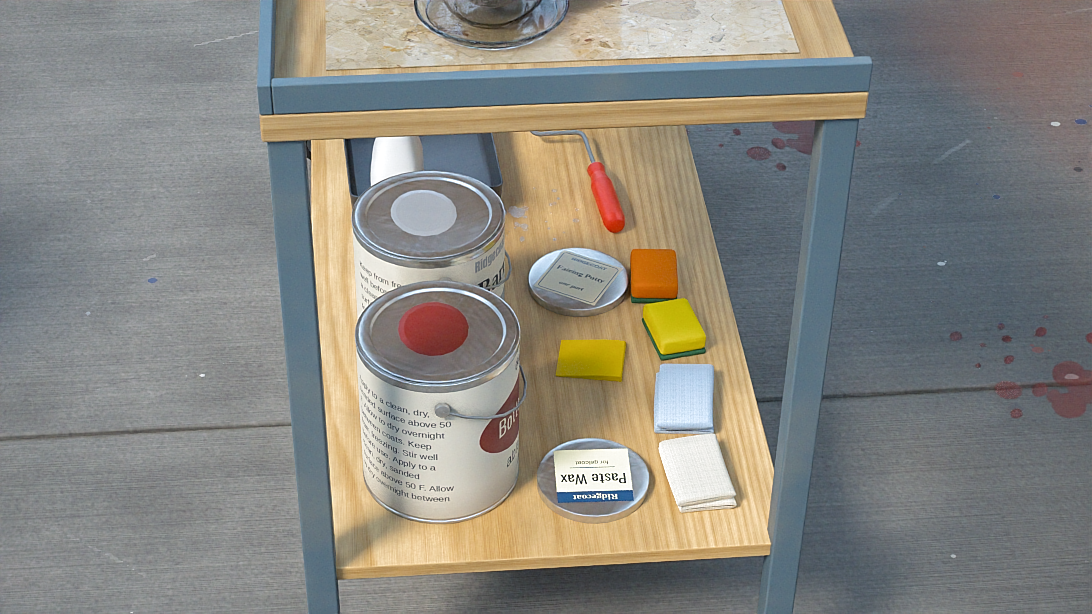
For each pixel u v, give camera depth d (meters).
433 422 2.009
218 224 2.899
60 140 3.060
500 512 2.114
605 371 2.280
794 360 1.920
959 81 3.224
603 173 2.547
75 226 2.891
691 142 3.078
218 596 2.338
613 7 1.827
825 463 2.527
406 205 2.210
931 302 2.782
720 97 1.716
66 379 2.632
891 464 2.527
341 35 1.783
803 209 2.947
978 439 2.566
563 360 2.302
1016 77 3.236
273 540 2.410
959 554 2.407
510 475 2.120
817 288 1.863
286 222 1.760
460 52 1.763
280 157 1.717
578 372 2.283
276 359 2.669
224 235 2.879
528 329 2.349
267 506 2.455
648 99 1.710
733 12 1.823
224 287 2.786
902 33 3.337
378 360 2.004
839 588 2.362
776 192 2.979
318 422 1.910
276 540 2.410
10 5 3.369
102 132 3.078
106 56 3.248
